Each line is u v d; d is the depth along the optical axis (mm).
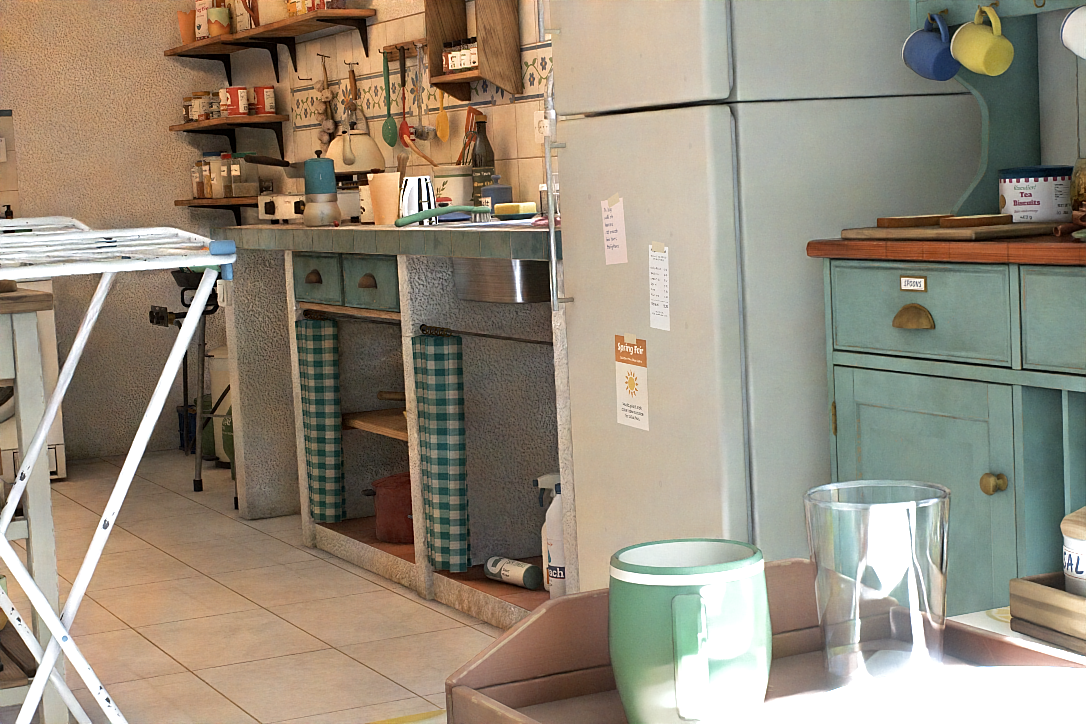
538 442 4921
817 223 3480
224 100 7207
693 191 3429
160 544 5769
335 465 5410
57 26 7580
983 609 3051
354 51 6534
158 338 7839
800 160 3455
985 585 3043
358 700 3922
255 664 4262
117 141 7712
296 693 4001
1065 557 1081
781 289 3456
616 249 3703
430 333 4693
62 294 7657
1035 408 2932
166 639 4542
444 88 5685
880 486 3264
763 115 3415
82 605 4968
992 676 886
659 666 889
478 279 4565
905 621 1067
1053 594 1068
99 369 7743
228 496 6597
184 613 4811
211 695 4020
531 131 5386
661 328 3575
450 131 5882
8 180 7524
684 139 3441
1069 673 881
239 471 6129
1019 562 2958
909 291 3140
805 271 3476
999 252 2903
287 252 5519
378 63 6352
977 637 1013
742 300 3440
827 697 864
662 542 950
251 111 7264
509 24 5378
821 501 3524
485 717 925
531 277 4436
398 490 5170
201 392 6684
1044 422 2941
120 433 7796
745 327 3439
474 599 4593
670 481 3598
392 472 5677
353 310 5129
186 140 7834
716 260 3395
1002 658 997
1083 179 3097
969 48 3154
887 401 3223
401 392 5498
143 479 7092
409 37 6100
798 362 3482
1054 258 2796
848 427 3330
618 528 3801
